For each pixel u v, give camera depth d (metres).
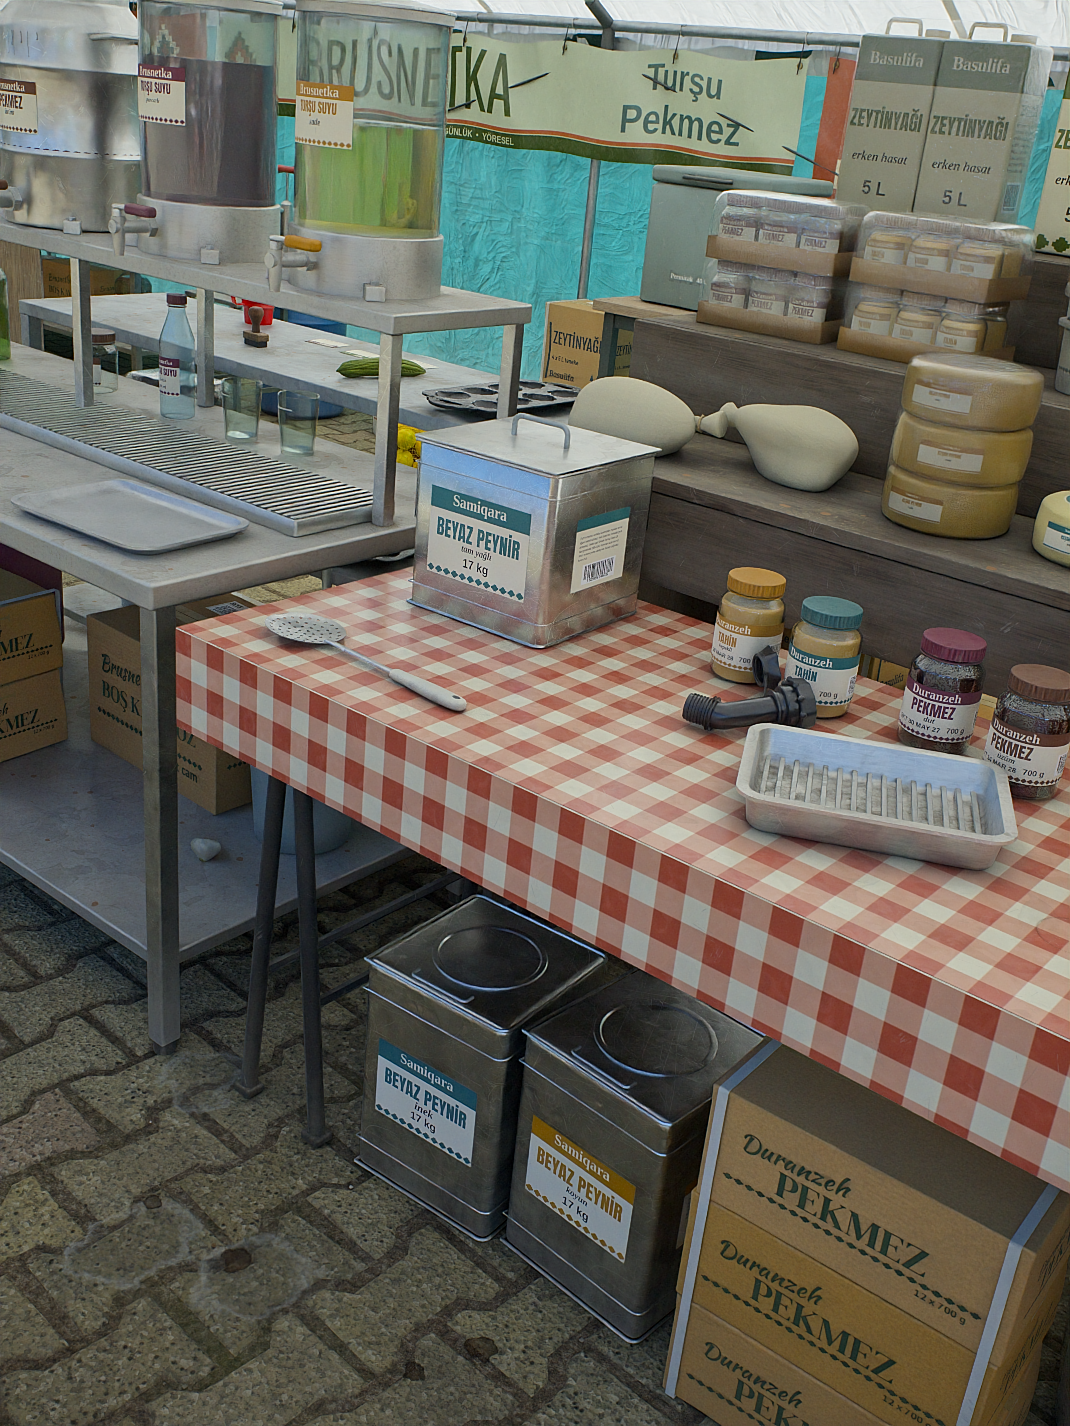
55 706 2.718
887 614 1.877
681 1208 1.733
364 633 1.875
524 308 2.259
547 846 1.503
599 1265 1.779
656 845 1.414
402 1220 1.933
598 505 1.878
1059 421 1.969
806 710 1.663
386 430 2.123
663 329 2.342
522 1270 1.870
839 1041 1.323
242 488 2.217
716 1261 1.606
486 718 1.660
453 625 1.933
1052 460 1.988
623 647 1.915
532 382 2.818
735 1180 1.553
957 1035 1.239
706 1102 1.679
